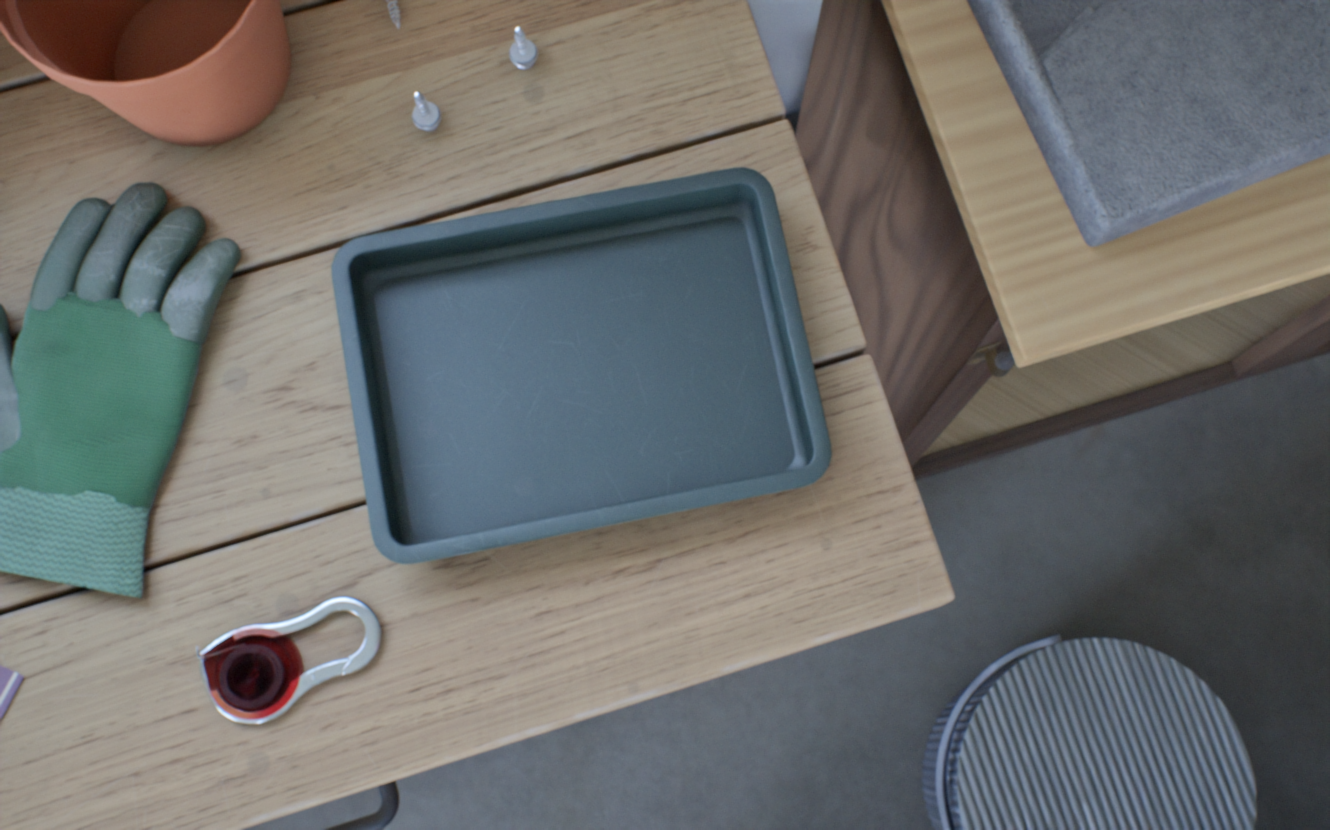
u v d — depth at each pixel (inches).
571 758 63.94
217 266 30.90
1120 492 66.92
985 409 62.66
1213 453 67.39
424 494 30.56
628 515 29.26
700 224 31.95
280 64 31.45
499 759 63.88
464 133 32.44
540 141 32.43
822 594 30.36
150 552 30.32
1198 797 53.51
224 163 32.20
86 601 30.08
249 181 32.11
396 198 32.09
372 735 29.59
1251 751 64.50
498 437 30.85
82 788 29.28
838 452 31.02
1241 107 31.73
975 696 58.14
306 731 29.59
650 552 30.49
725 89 32.78
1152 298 32.32
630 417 30.99
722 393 31.13
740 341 31.39
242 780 29.36
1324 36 32.12
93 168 32.12
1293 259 32.57
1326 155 33.12
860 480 30.90
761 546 30.56
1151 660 54.63
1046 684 54.36
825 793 63.80
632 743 64.13
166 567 30.28
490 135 32.44
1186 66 31.92
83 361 30.39
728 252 31.82
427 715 29.69
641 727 64.28
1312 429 67.72
